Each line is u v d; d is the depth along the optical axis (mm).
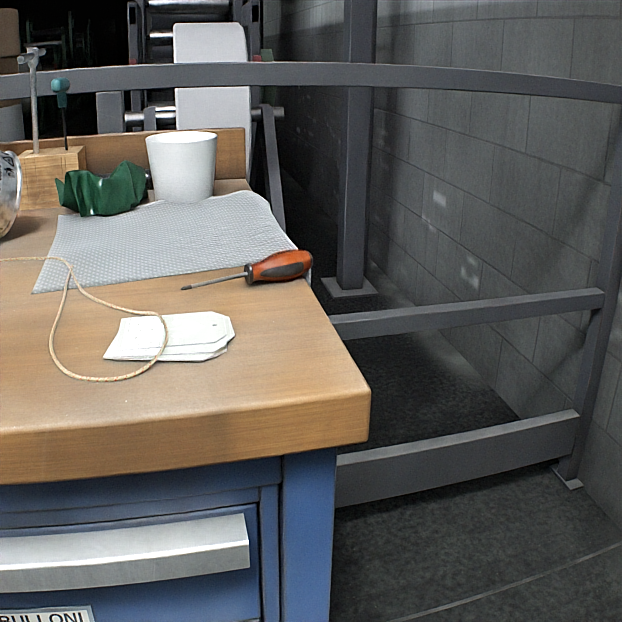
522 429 1480
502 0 1841
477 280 2190
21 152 886
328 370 404
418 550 1401
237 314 487
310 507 431
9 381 376
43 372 390
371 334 1258
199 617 454
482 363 2185
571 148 1570
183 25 2599
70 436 338
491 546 1402
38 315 477
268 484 417
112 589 423
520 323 1907
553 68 1613
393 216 3029
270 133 2828
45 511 384
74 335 444
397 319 1262
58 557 374
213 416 358
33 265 591
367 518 1510
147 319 458
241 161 987
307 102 4771
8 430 327
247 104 2499
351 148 2711
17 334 442
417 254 2750
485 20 1966
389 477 1409
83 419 341
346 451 1777
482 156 2084
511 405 1987
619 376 1424
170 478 395
